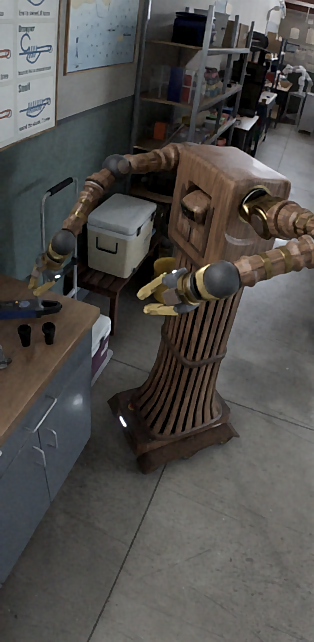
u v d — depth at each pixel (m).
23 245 1.937
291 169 5.964
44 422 1.318
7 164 1.596
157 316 2.857
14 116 1.504
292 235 0.996
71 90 1.830
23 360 1.206
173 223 1.444
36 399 1.149
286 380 2.535
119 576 1.539
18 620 1.337
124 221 2.334
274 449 2.126
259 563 1.638
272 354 2.705
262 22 6.346
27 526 1.444
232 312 1.527
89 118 2.102
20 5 1.252
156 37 2.505
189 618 1.432
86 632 1.345
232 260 1.278
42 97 1.626
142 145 2.782
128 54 2.212
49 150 1.857
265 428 2.229
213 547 1.682
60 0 1.435
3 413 1.052
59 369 1.309
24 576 1.478
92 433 2.075
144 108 2.780
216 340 1.592
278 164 6.053
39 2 1.336
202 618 1.436
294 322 3.004
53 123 1.785
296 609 1.480
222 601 1.496
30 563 1.525
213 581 1.562
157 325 2.785
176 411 1.801
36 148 1.750
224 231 1.198
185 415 1.871
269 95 6.188
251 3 4.976
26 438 1.212
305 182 5.583
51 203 2.055
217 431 2.022
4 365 1.169
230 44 2.839
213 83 2.787
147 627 1.389
